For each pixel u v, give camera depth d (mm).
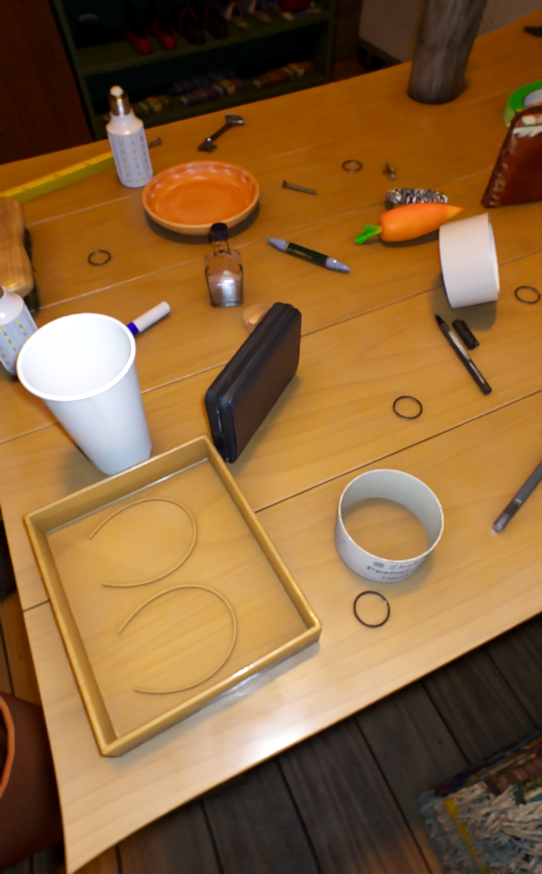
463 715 1068
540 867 585
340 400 546
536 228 695
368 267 661
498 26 2022
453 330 596
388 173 778
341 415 535
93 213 744
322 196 749
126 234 714
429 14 815
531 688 1092
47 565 421
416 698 1089
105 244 703
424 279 645
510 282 638
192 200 736
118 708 387
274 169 792
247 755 372
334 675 400
